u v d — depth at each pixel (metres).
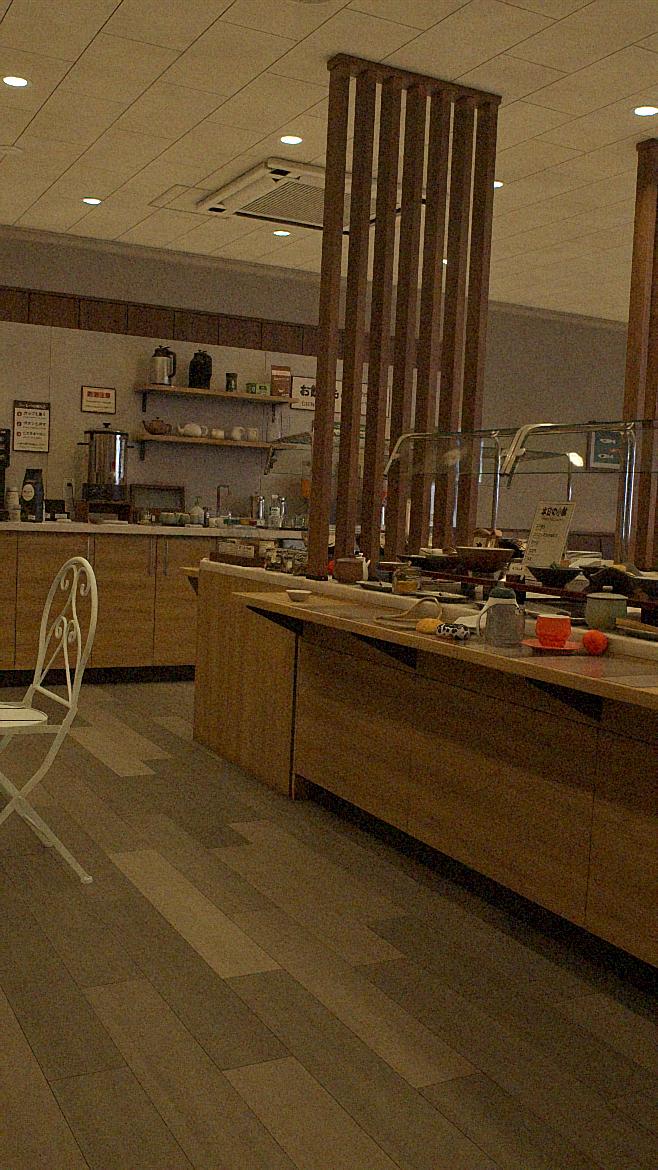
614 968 2.517
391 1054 2.102
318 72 3.813
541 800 2.666
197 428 6.703
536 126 4.246
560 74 3.725
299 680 3.860
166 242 6.486
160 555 6.151
